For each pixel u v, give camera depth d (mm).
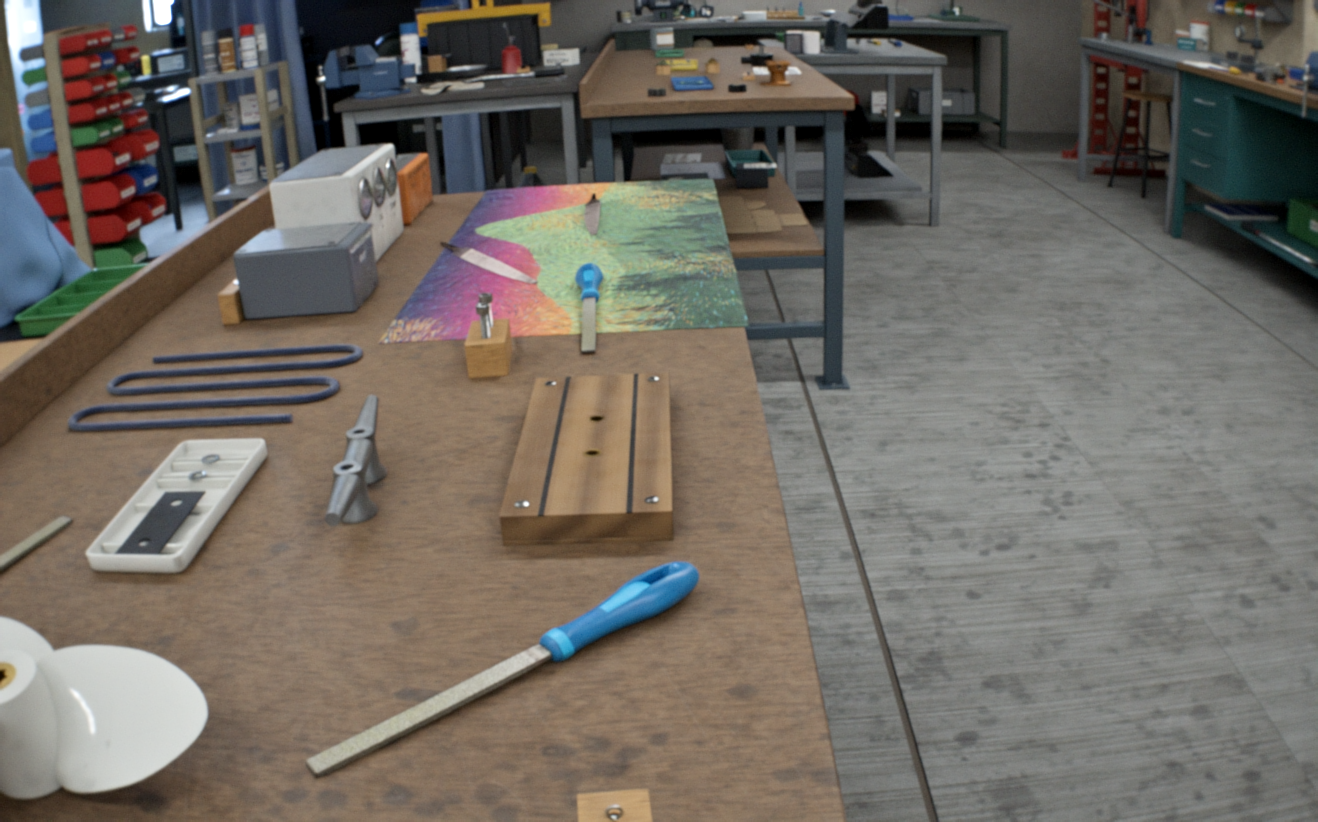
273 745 511
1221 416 2831
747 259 2978
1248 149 4003
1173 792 1525
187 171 7567
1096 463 2612
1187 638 1905
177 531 715
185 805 465
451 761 503
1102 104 6366
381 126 7394
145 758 459
